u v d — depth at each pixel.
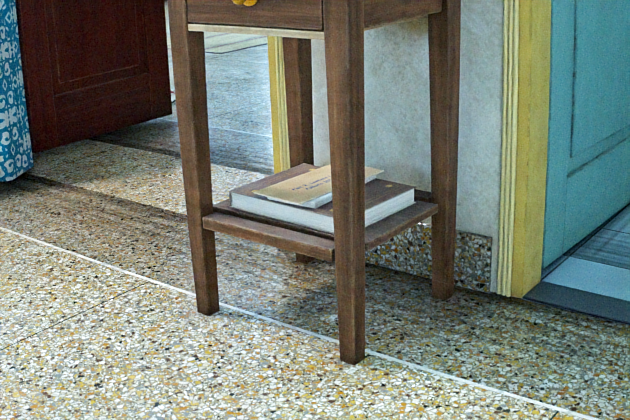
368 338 1.574
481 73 1.614
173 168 2.612
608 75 1.907
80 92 2.887
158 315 1.687
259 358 1.518
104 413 1.356
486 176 1.671
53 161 2.742
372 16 1.360
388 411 1.345
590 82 1.831
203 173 1.595
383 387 1.413
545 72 1.607
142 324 1.651
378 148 1.806
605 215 2.032
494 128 1.631
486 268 1.715
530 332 1.567
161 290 1.796
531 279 1.722
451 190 1.641
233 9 1.416
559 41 1.666
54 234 2.121
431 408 1.347
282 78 1.901
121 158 2.738
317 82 1.852
